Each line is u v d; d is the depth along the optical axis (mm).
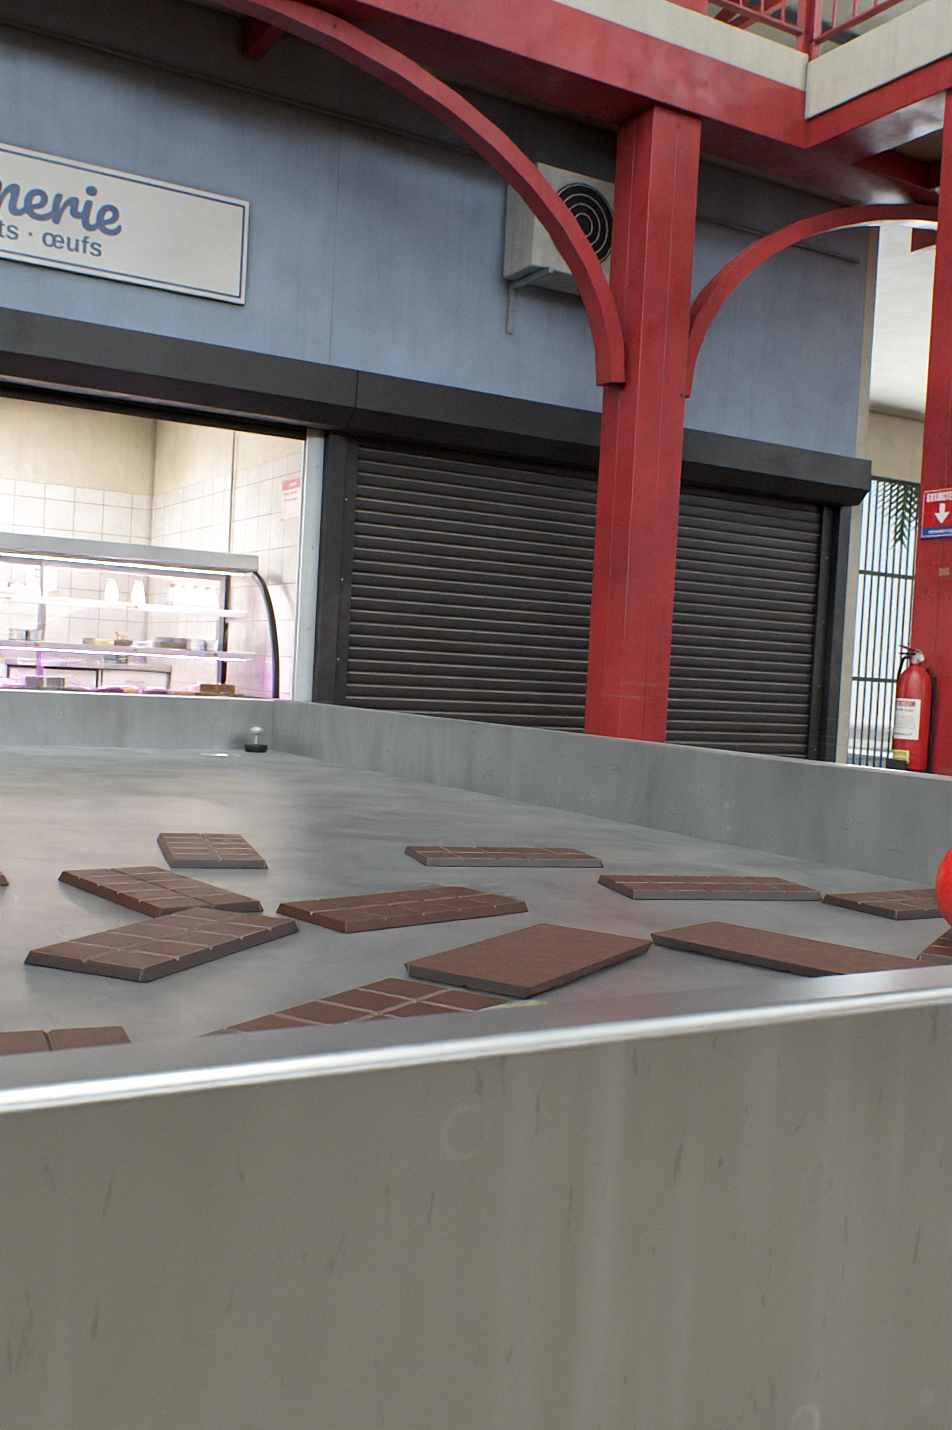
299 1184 231
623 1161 267
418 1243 244
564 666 7787
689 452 7802
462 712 7470
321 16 5748
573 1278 263
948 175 6225
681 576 8184
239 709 2428
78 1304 213
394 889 985
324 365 6619
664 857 1246
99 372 6091
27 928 779
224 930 769
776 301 8333
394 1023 258
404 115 6980
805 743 8795
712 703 8365
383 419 6833
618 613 6682
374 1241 240
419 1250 244
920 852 1163
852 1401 305
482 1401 253
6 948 725
